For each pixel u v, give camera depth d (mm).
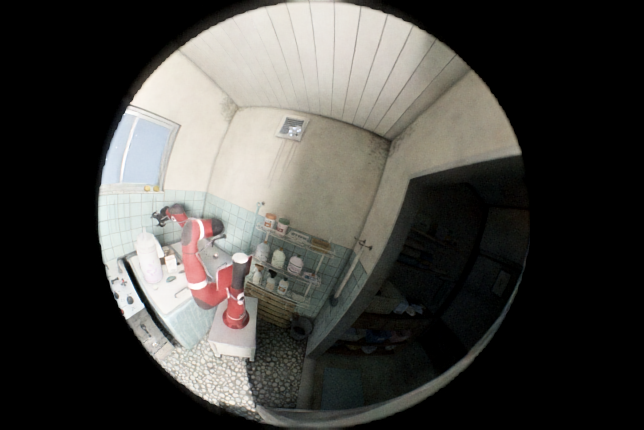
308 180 946
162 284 370
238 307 559
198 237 412
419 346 821
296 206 977
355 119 779
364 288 583
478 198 775
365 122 773
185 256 356
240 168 983
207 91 499
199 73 311
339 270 1006
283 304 1055
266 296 1113
